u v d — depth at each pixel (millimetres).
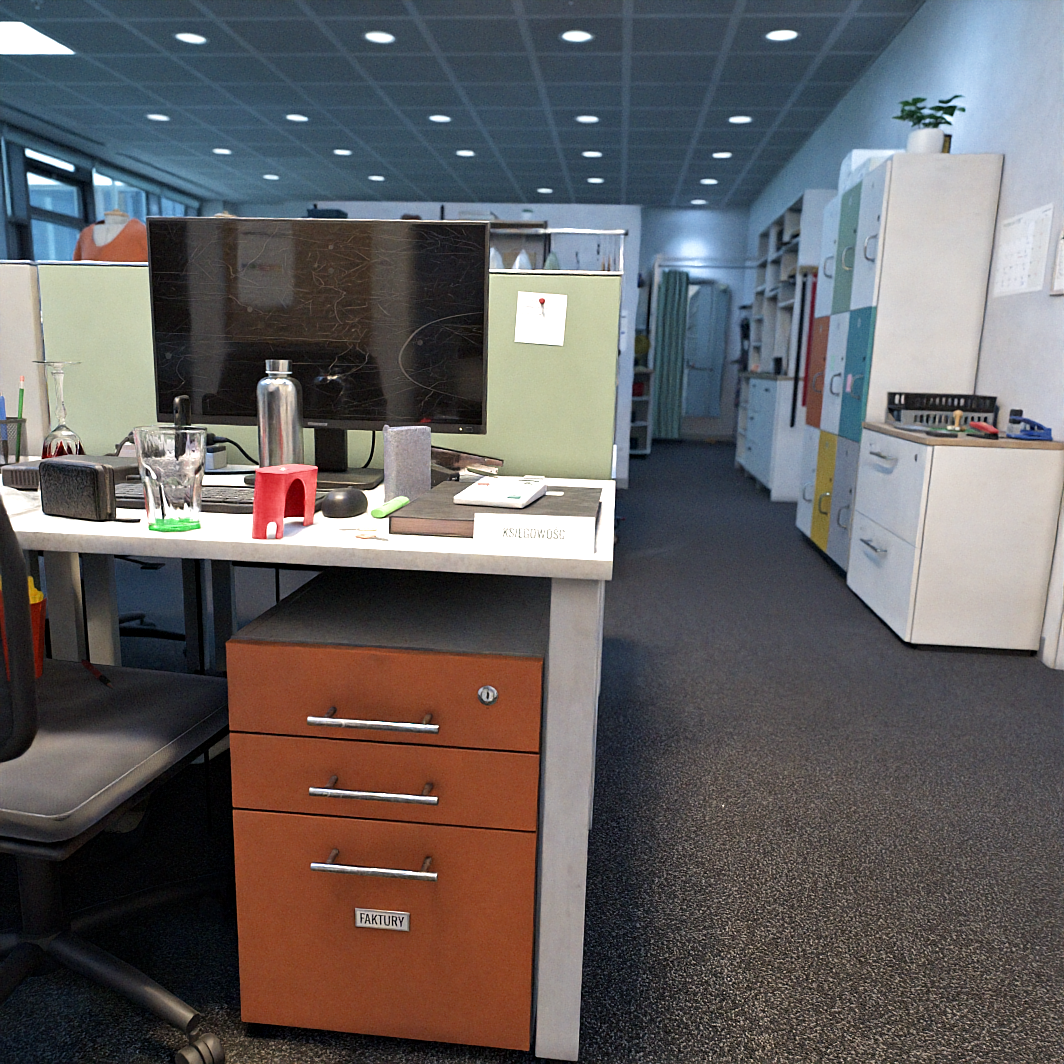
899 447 3191
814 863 1723
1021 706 2565
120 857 1662
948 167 3490
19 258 7980
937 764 2172
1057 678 2810
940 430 3241
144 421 1793
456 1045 1242
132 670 1398
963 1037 1285
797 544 4800
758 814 1905
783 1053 1245
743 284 10738
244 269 1515
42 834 966
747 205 10448
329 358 1531
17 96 6730
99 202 8903
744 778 2069
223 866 1656
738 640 3101
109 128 7648
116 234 3964
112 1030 1251
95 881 1598
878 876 1686
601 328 1666
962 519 2936
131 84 6347
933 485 2924
